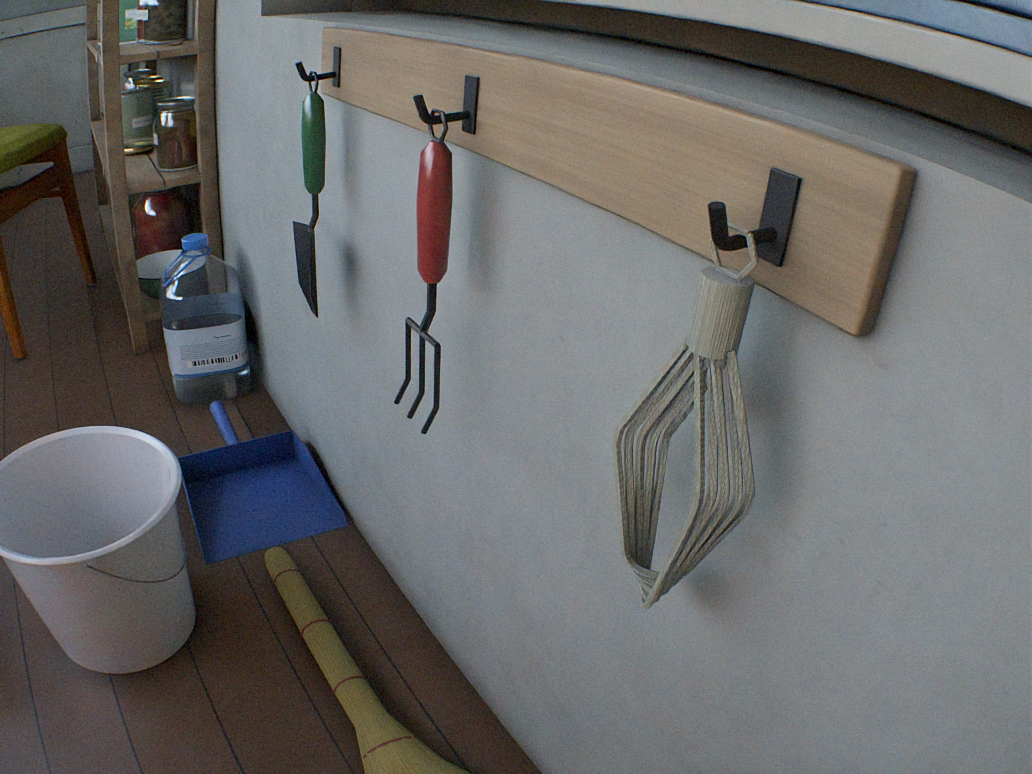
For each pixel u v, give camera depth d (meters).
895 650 0.366
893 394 0.339
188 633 0.962
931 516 0.333
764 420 0.420
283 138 1.048
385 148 0.754
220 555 1.112
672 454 0.498
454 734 0.878
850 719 0.403
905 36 0.315
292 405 1.360
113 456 0.959
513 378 0.651
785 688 0.450
